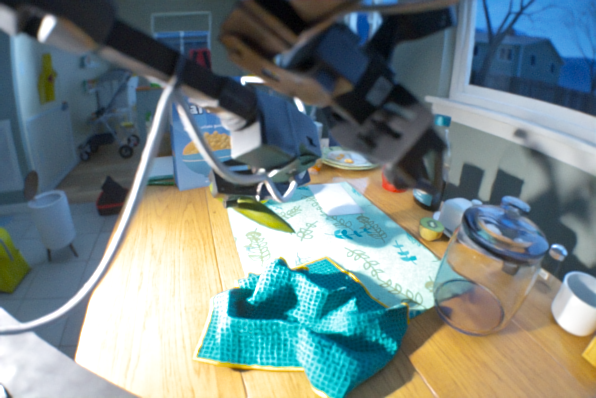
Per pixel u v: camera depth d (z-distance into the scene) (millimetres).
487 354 326
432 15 179
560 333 333
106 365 296
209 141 760
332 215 671
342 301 391
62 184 2584
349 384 282
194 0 4771
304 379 311
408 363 328
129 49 161
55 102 2552
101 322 356
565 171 714
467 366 313
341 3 125
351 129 230
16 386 195
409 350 346
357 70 184
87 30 126
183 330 366
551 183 768
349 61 180
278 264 413
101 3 126
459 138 1143
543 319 367
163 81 207
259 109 255
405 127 178
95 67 3838
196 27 5025
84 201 2278
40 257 1535
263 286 388
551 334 336
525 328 357
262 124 258
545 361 295
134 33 159
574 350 297
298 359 329
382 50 207
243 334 339
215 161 220
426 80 1276
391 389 295
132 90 4394
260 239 575
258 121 254
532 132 807
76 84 3125
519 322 370
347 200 743
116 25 149
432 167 240
